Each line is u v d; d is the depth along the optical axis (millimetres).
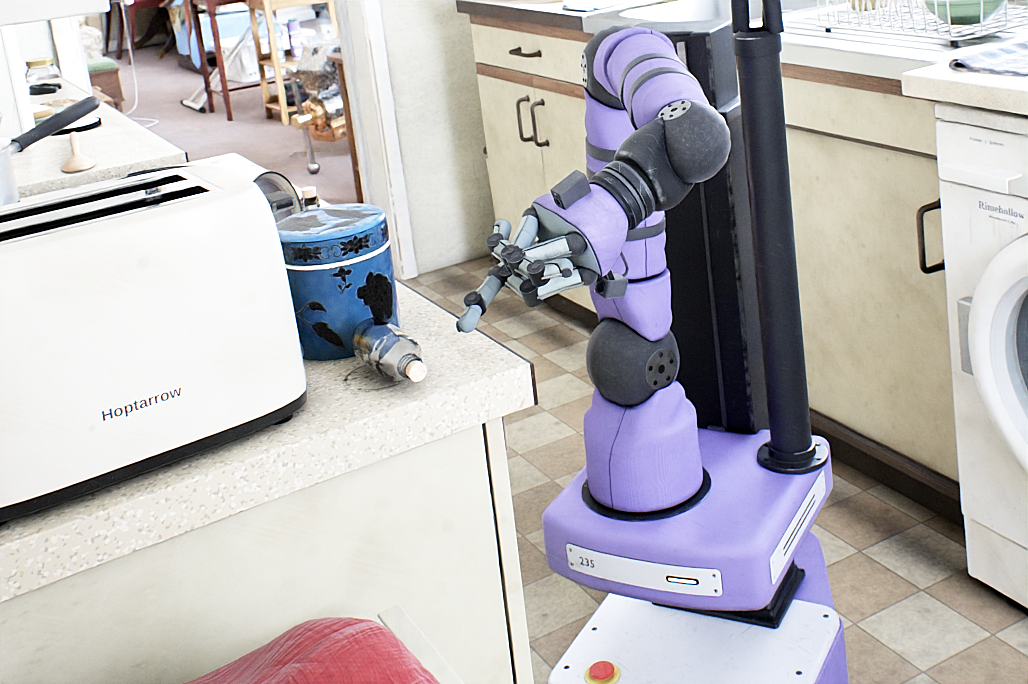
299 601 1039
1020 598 2199
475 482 1107
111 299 952
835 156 2509
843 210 2521
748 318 1752
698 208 1725
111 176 2039
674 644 1801
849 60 2336
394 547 1075
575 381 3272
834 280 2588
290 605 1035
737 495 1612
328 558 1047
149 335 969
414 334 1201
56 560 932
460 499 1101
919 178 2324
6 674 935
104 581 960
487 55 3702
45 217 997
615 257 1124
